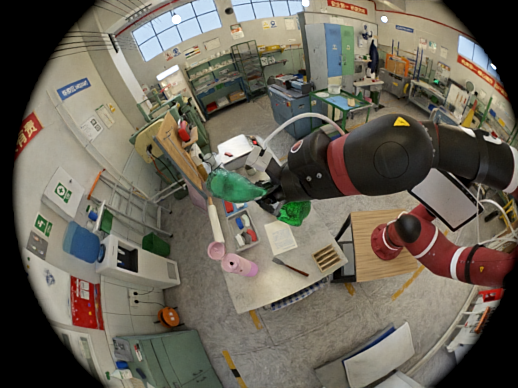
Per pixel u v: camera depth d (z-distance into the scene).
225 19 2.092
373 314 0.892
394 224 0.458
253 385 0.640
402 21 1.591
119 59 1.126
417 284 0.878
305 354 0.821
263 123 2.936
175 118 1.467
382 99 2.924
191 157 0.976
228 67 3.205
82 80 0.608
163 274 1.229
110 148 1.363
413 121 0.098
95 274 0.618
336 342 0.832
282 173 0.264
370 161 0.131
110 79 1.167
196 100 3.344
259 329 1.050
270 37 2.859
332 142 0.185
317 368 0.653
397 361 0.373
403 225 0.384
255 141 1.181
